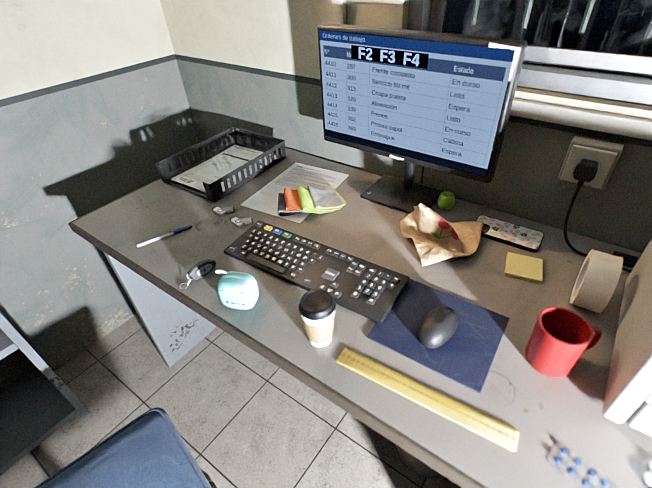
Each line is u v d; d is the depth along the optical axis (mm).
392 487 1193
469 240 932
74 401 1332
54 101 1243
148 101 1494
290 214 1065
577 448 567
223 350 1613
